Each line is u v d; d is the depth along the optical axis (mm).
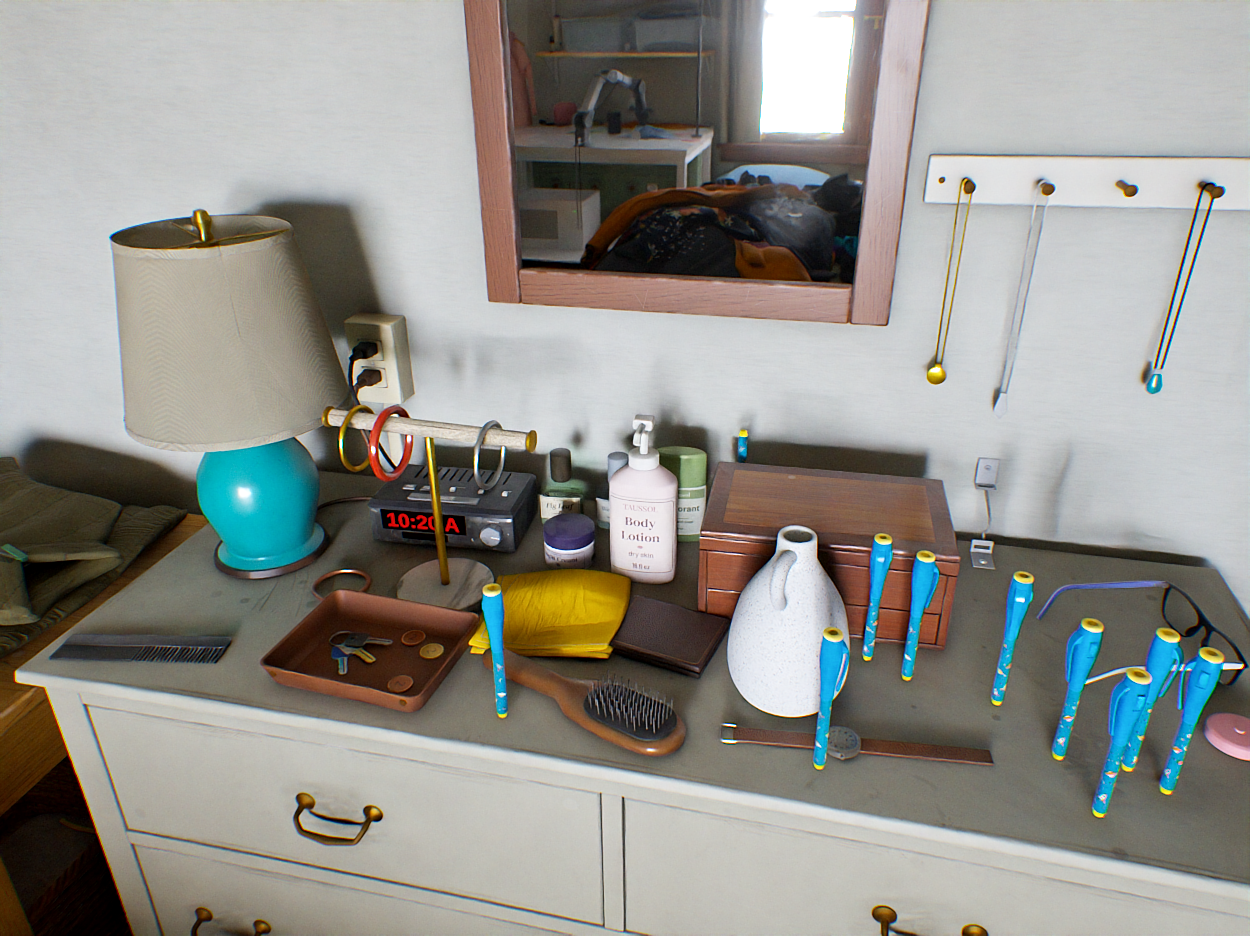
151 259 888
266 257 929
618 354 1177
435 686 883
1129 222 973
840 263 1048
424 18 1052
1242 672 916
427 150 1118
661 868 860
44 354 1401
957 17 929
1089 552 1144
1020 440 1102
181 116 1176
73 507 1253
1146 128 933
